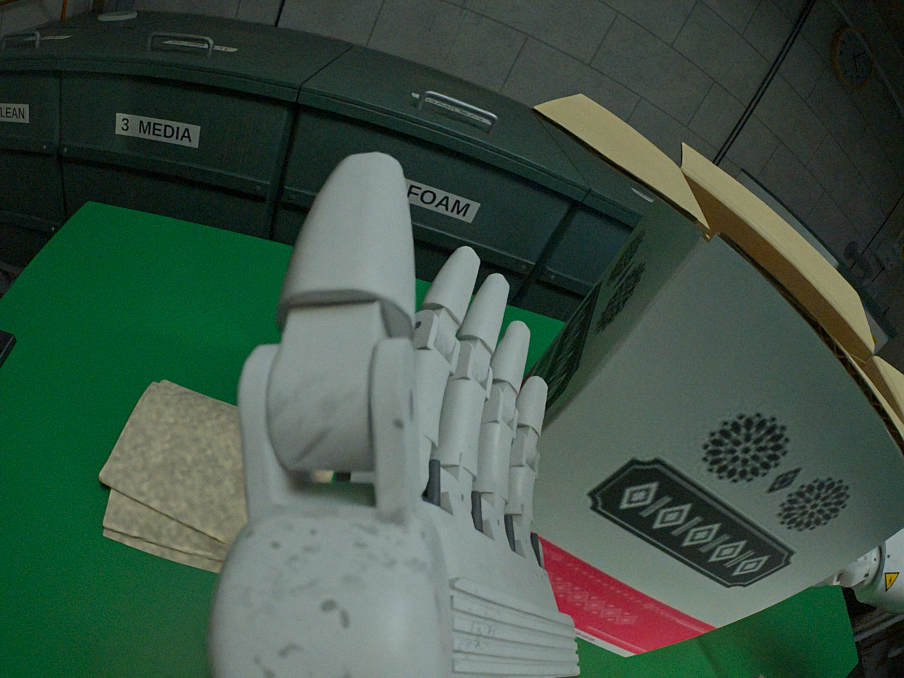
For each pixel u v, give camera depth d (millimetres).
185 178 701
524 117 1027
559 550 270
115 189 700
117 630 201
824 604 460
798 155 1313
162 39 624
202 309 435
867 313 1024
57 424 277
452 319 134
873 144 1184
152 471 282
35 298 337
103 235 439
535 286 944
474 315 150
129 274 420
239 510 296
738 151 1344
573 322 327
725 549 209
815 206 1478
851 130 1168
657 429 190
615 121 239
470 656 66
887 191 1342
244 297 472
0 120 502
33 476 236
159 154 666
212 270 479
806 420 151
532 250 877
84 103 552
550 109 173
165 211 756
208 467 307
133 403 330
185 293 439
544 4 1029
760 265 101
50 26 579
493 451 137
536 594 106
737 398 164
